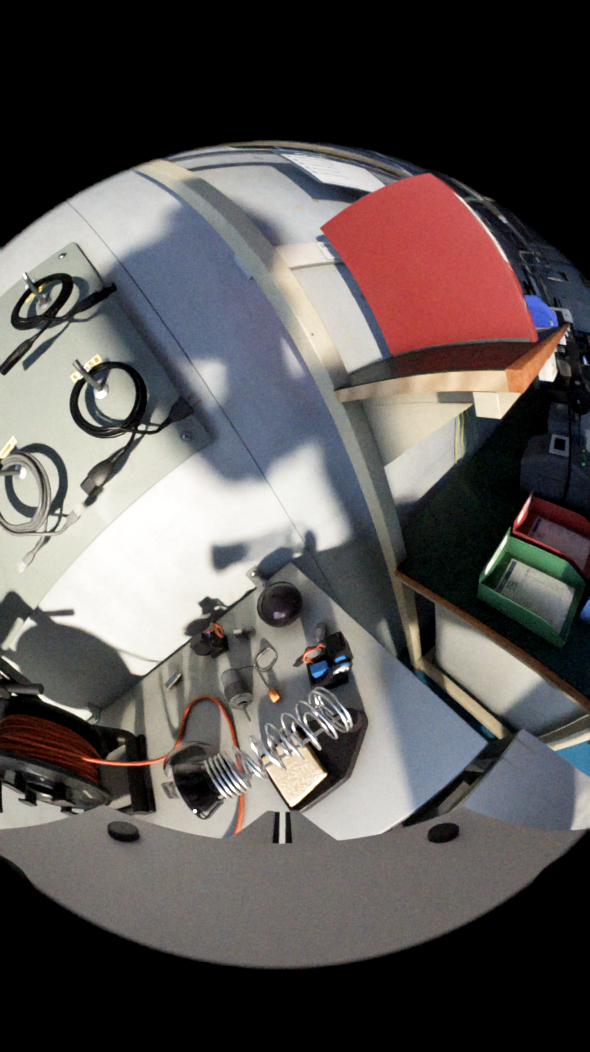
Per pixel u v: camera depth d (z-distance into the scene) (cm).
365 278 25.4
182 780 12.1
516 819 6.3
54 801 13.0
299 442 43.4
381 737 21.1
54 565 30.9
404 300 24.7
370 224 14.0
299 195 14.9
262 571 51.0
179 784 11.8
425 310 23.7
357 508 55.4
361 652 30.0
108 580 37.9
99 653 41.7
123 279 18.4
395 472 56.4
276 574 50.6
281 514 47.8
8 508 24.0
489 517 45.1
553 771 7.3
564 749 29.5
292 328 25.8
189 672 42.2
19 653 32.5
